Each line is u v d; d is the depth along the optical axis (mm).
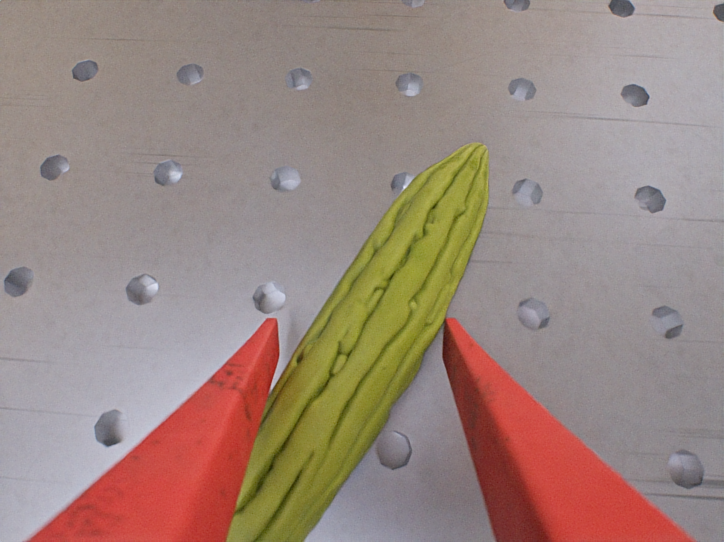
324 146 213
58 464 172
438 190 171
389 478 169
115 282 194
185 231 201
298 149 213
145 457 91
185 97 223
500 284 191
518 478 88
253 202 205
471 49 229
